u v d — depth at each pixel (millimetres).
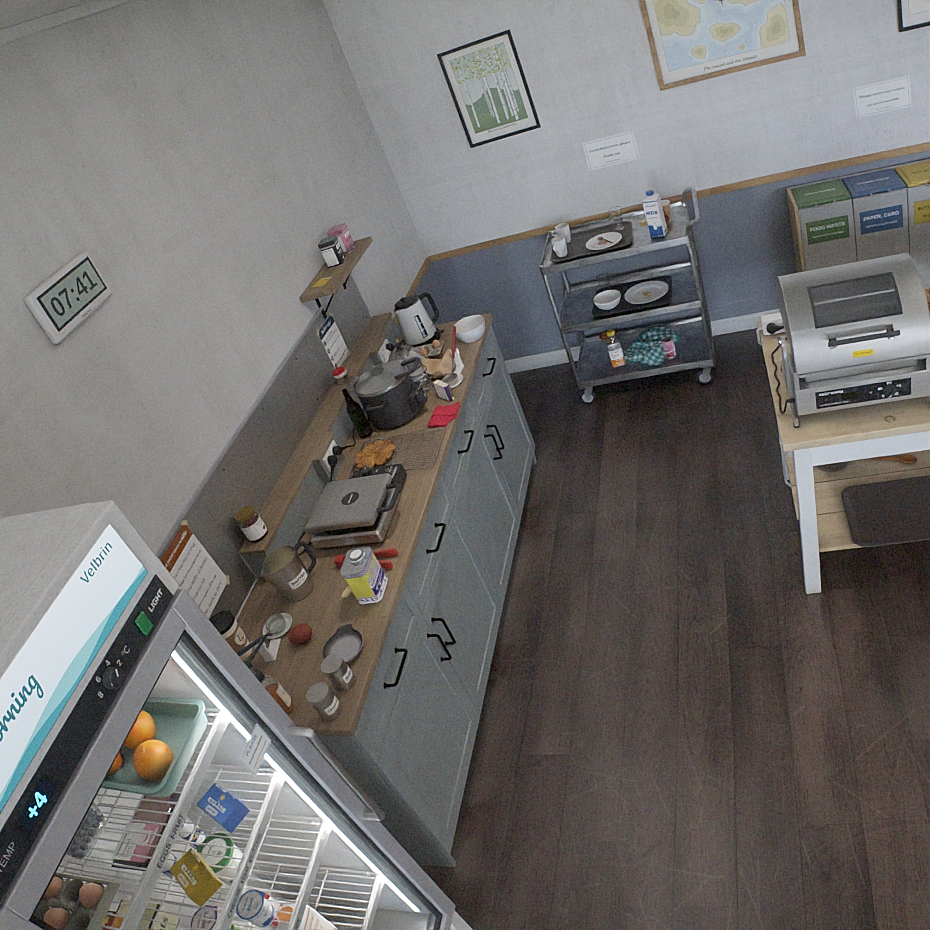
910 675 2414
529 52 3646
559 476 3930
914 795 2113
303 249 3203
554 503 3781
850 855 2055
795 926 1965
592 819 2451
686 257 4176
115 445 2094
